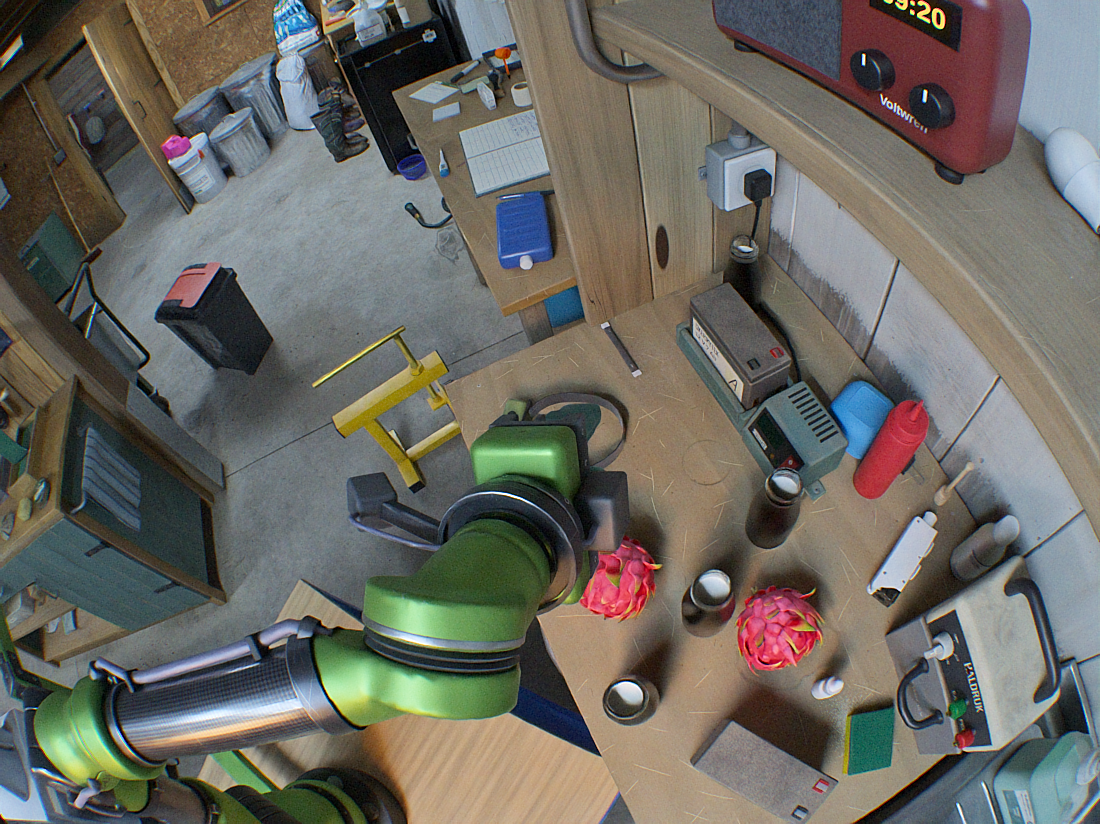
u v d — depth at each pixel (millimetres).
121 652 1633
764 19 311
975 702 348
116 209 3741
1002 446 519
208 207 3319
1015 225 241
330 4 2756
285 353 2281
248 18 3076
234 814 326
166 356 2506
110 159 5378
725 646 614
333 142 2966
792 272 873
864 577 616
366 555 1723
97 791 148
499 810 566
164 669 179
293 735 178
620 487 296
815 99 328
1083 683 367
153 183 4126
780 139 332
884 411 679
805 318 834
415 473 1797
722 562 670
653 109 618
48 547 1050
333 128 2899
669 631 638
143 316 2797
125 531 1296
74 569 1171
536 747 608
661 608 655
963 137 223
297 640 188
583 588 303
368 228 2630
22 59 1559
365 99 2427
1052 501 439
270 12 3137
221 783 602
